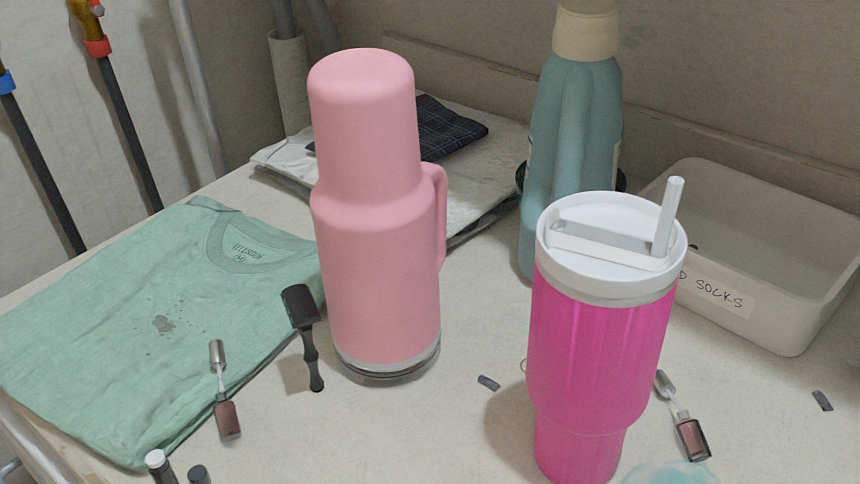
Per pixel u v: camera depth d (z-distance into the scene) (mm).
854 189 719
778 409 601
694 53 777
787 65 719
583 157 632
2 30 852
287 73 1109
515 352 664
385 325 581
